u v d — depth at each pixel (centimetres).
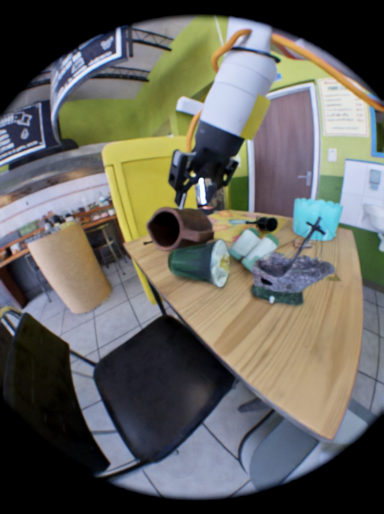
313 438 15.8
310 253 32.6
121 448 28.8
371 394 24.5
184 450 31.4
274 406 9.2
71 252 95.2
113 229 206.7
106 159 60.7
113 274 179.1
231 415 44.9
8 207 169.8
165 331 48.9
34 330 18.0
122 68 134.0
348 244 33.7
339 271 24.0
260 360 13.6
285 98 82.3
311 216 36.9
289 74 58.7
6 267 104.4
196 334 18.8
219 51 6.0
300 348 13.5
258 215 74.8
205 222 35.5
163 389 30.5
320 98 56.6
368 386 29.3
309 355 12.3
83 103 190.5
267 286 20.4
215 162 19.4
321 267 15.1
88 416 39.9
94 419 39.4
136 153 65.4
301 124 88.4
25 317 17.4
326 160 85.4
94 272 119.7
